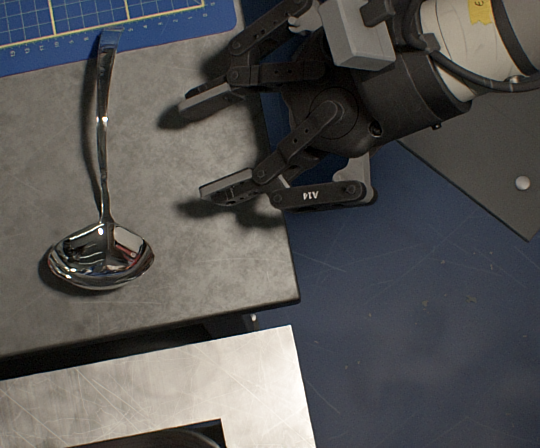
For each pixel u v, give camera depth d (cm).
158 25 102.8
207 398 99.0
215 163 101.5
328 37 82.5
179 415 98.9
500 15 85.3
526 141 186.5
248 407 98.8
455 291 185.0
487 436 182.2
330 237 186.5
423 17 87.6
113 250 100.4
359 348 184.3
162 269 100.4
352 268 185.8
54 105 102.4
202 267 100.4
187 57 102.7
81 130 102.1
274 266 100.3
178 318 99.9
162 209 101.1
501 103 187.3
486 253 185.7
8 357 100.5
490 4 85.6
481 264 185.5
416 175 187.4
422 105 87.9
